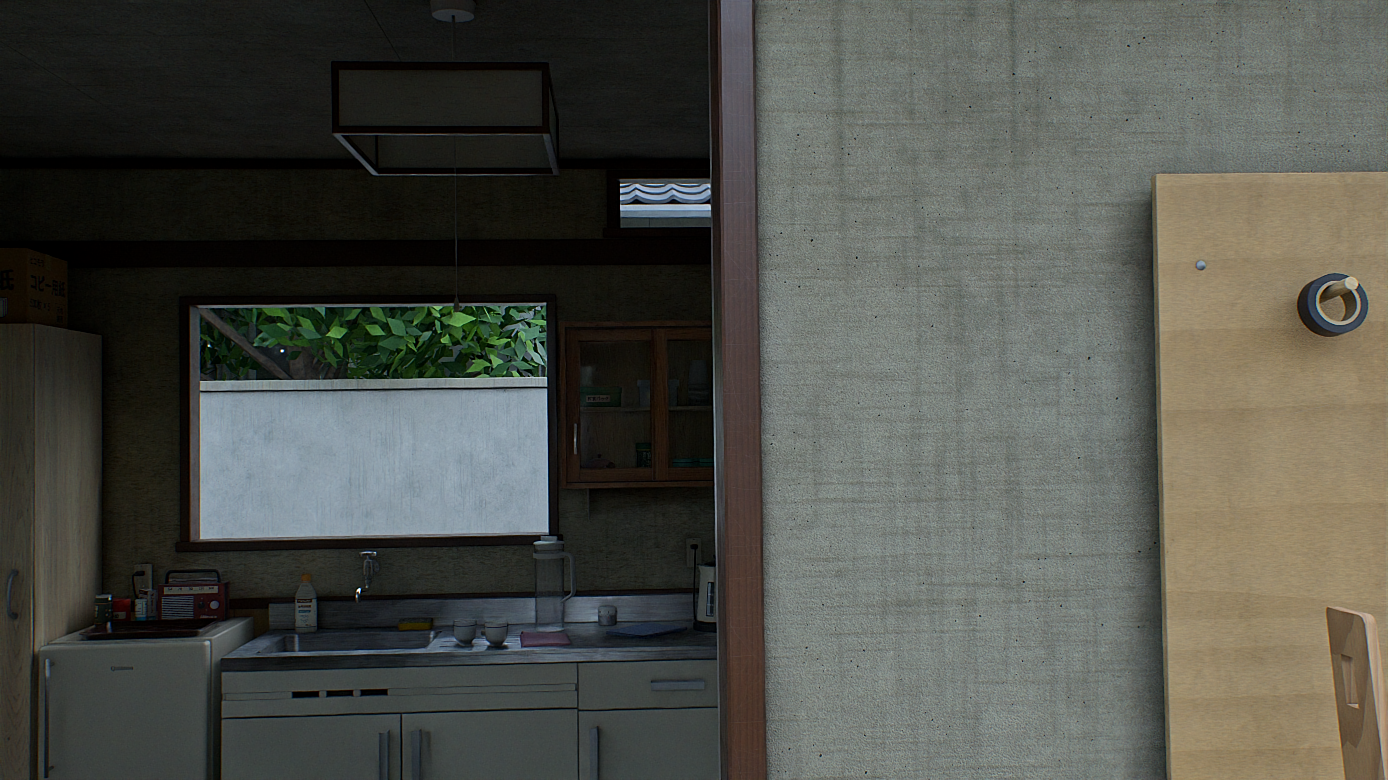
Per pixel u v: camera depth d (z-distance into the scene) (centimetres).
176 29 302.8
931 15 123.3
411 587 444.6
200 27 301.4
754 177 120.7
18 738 385.1
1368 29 125.6
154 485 440.8
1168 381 119.6
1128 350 123.4
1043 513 122.5
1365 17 125.6
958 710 121.6
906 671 121.4
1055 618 122.3
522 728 390.3
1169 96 124.3
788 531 121.1
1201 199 120.2
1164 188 120.0
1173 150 124.2
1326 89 125.2
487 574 446.2
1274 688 119.3
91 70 336.2
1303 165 124.9
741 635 119.4
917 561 121.7
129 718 385.0
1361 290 116.0
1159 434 119.9
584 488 448.8
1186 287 119.9
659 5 289.1
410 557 444.9
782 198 122.0
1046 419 122.8
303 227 445.9
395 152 304.3
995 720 121.7
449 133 262.7
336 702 387.5
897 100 122.8
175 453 441.5
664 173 452.4
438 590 445.1
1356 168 125.1
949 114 123.1
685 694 393.3
